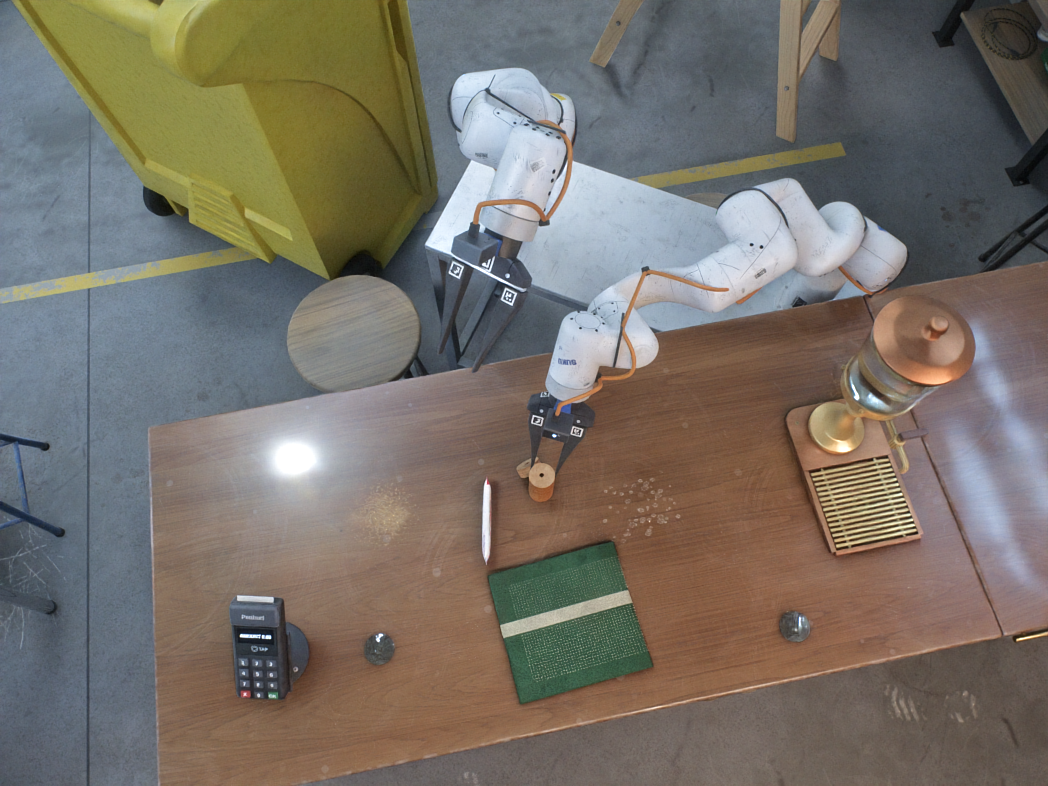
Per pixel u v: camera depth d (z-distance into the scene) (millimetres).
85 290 2789
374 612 1422
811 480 1479
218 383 2644
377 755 1334
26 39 3240
